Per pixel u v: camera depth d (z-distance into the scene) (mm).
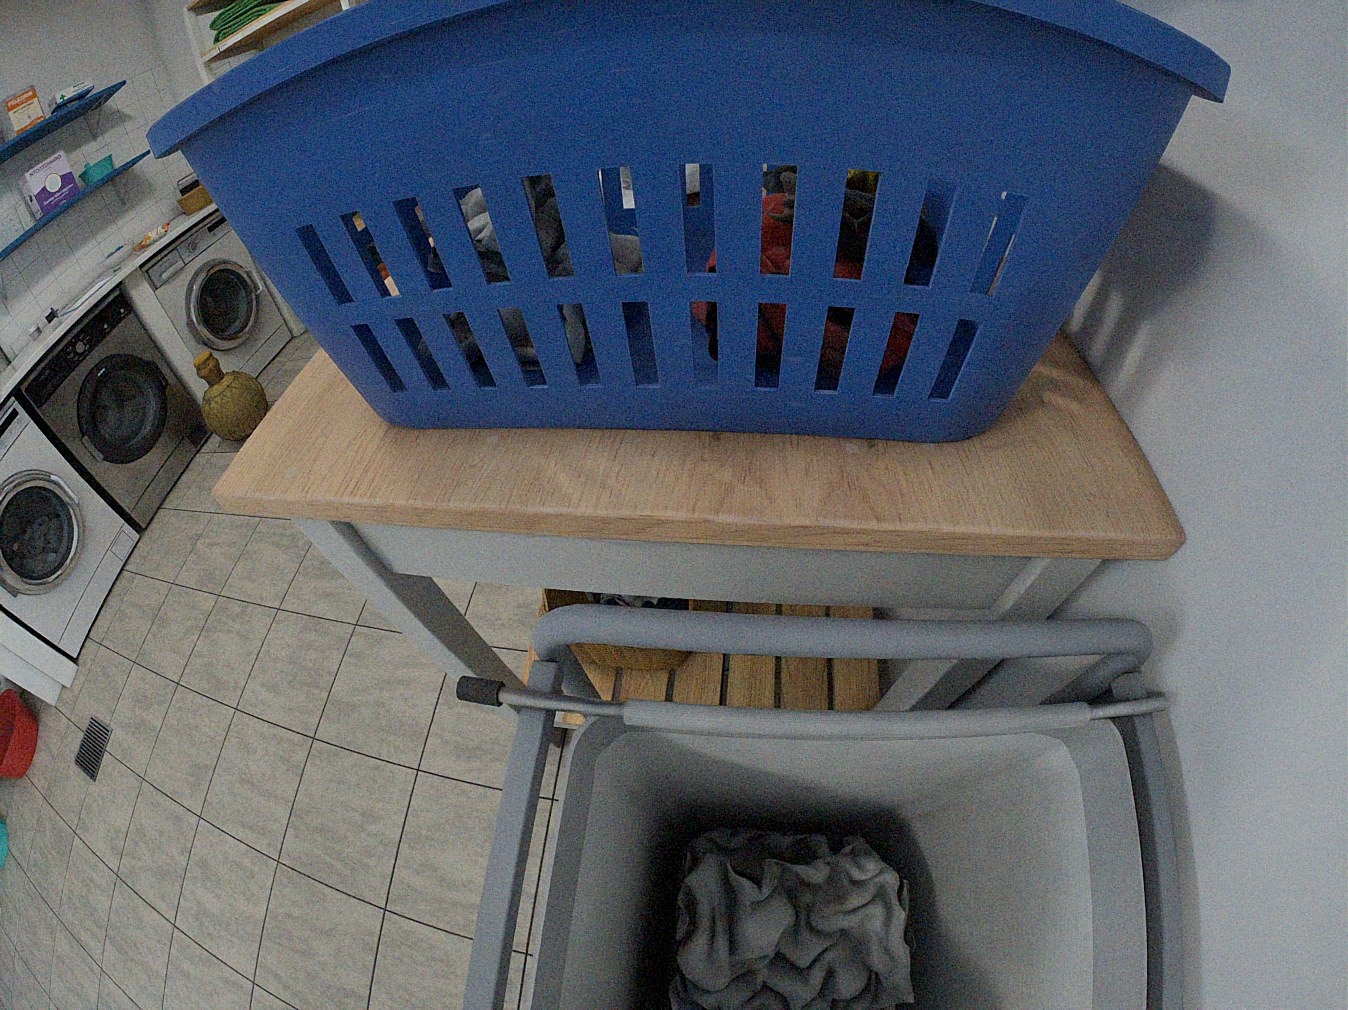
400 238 212
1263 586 182
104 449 1242
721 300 238
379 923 771
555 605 867
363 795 949
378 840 887
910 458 304
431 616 564
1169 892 174
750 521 283
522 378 295
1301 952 77
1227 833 166
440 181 187
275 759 985
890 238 197
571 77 150
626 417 319
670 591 445
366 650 1181
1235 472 209
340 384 399
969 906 362
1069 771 280
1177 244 236
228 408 1622
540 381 365
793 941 410
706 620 268
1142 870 186
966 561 369
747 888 410
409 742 1034
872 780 420
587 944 266
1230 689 197
